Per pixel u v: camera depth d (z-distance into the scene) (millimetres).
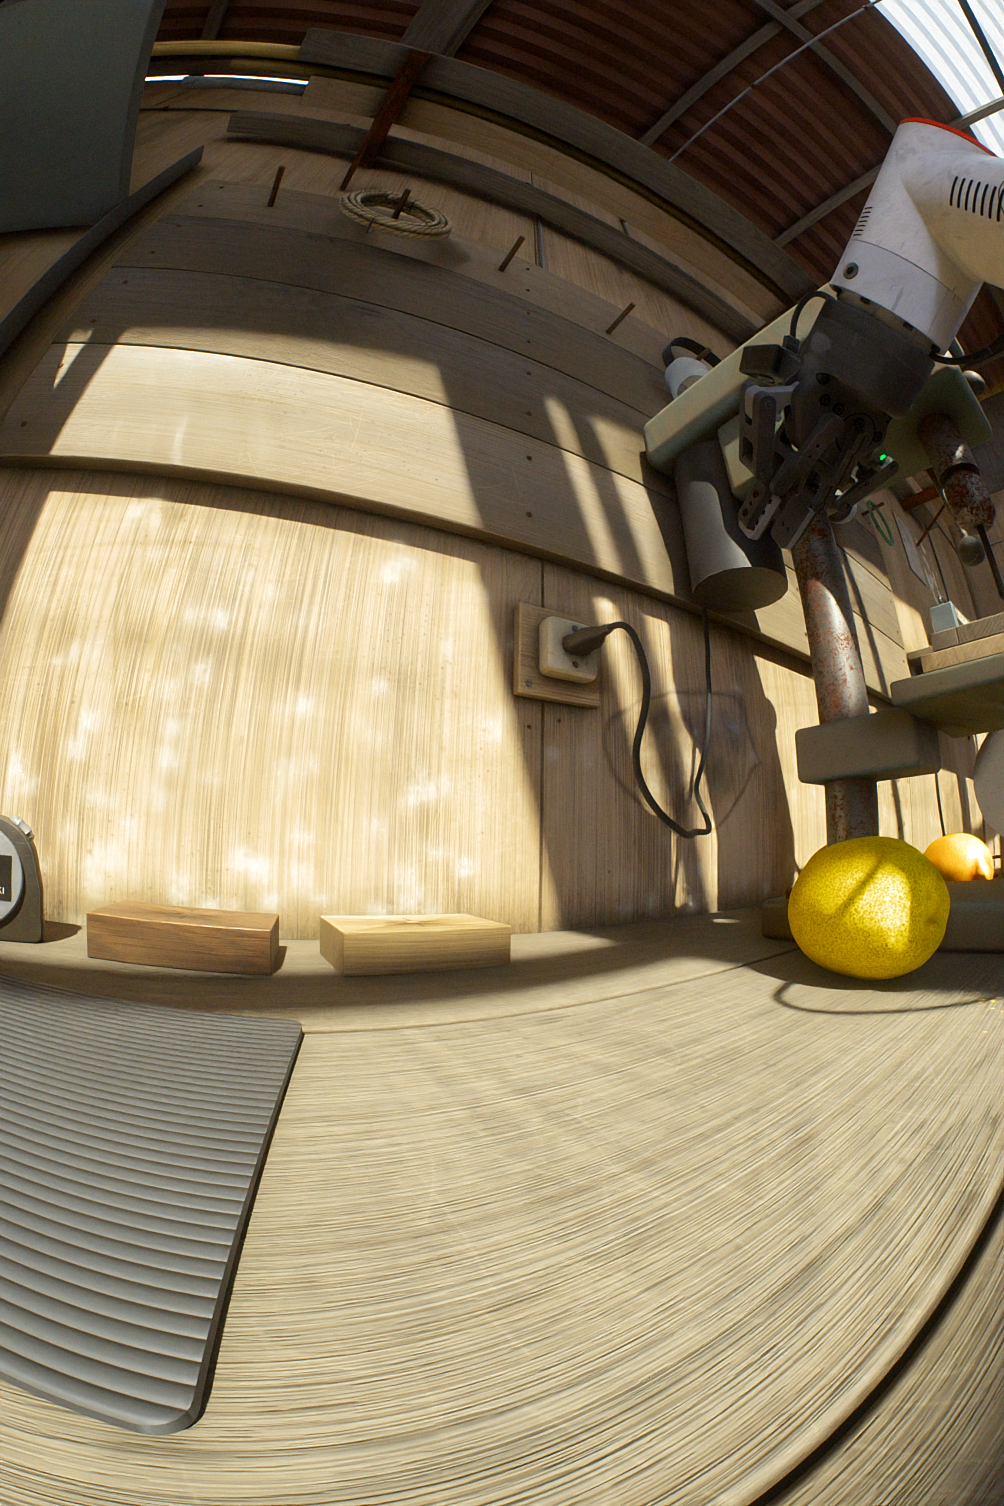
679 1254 55
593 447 516
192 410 314
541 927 420
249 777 331
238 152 356
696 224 595
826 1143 80
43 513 266
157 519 314
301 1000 194
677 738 527
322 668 366
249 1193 63
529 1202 74
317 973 241
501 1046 160
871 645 806
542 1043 164
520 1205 73
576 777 458
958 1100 77
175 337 306
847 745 341
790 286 671
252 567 348
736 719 582
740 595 495
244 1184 64
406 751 388
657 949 329
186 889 298
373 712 380
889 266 130
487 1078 134
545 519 462
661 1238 60
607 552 493
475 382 453
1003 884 254
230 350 332
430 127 405
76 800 269
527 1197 76
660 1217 66
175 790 305
